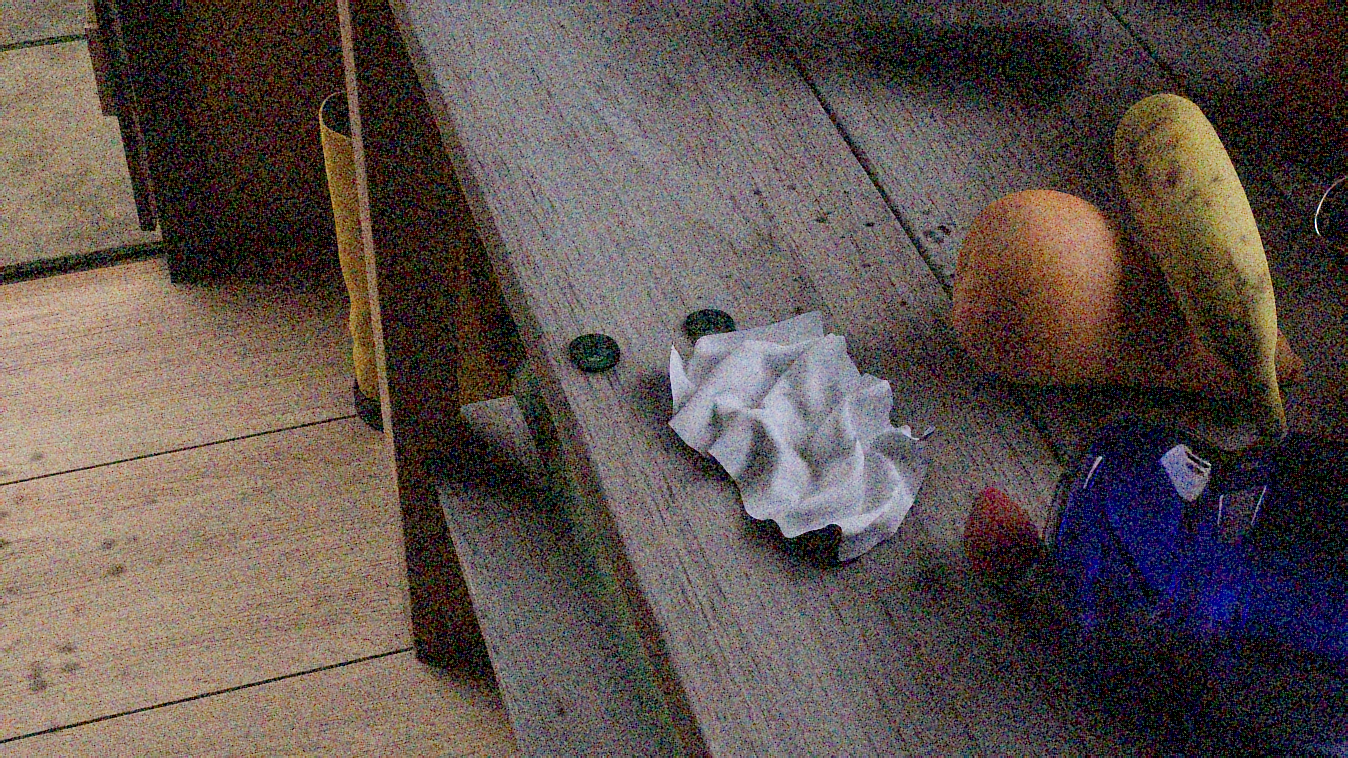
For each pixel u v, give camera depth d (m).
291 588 1.685
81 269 2.028
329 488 1.779
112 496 1.764
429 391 1.420
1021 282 0.590
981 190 0.717
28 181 2.129
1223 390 0.617
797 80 0.771
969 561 0.559
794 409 0.614
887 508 0.572
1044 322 0.590
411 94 1.236
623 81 0.766
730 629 0.551
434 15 0.800
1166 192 0.590
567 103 0.753
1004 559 0.551
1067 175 0.726
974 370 0.640
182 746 1.553
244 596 1.677
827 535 0.581
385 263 1.324
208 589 1.681
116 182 2.132
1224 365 0.609
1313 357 0.650
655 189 0.712
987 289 0.597
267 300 1.983
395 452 1.453
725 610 0.557
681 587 0.563
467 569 1.384
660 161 0.726
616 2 0.812
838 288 0.671
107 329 1.941
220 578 1.692
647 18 0.803
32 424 1.833
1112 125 0.753
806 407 0.612
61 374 1.888
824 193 0.713
